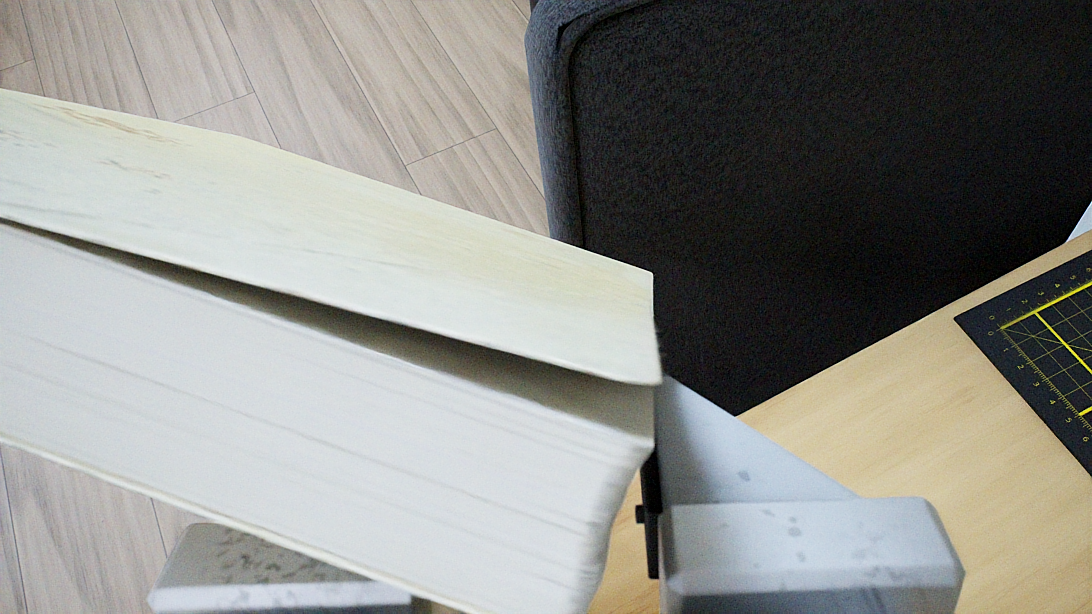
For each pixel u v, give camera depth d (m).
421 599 0.085
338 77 1.574
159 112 1.543
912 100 0.400
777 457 0.103
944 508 0.348
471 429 0.067
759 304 0.482
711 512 0.090
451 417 0.067
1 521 1.135
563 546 0.068
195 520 1.125
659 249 0.397
